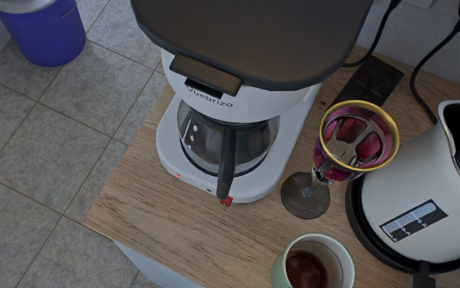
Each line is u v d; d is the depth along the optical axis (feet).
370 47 2.351
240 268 1.941
